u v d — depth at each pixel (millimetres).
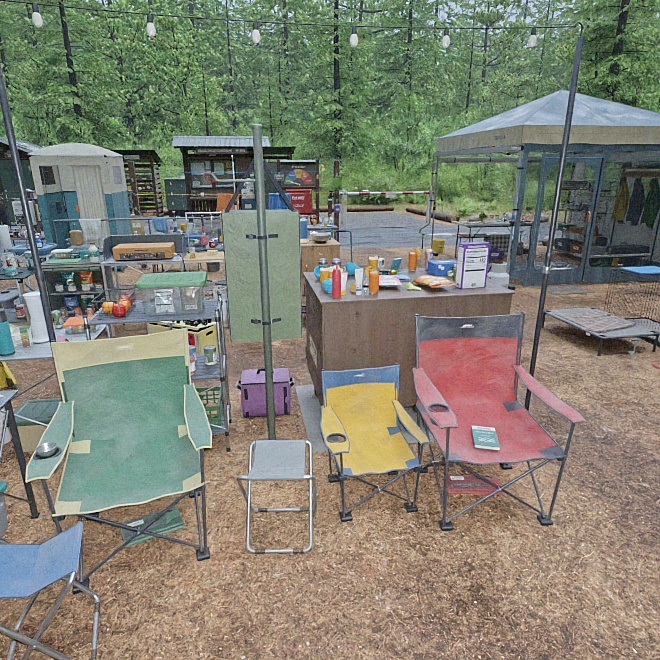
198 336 4264
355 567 2154
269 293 2804
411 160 25710
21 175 2212
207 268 8459
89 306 5141
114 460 2329
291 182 15246
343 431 2469
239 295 2778
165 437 2482
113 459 2333
